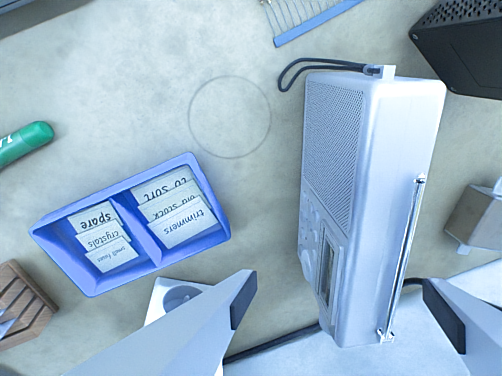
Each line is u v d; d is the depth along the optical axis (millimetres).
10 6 163
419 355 260
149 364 62
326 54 207
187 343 70
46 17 178
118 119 206
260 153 229
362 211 142
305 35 200
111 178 222
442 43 186
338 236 165
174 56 195
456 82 210
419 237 283
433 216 276
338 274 164
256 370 301
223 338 93
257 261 270
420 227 279
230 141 222
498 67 167
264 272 276
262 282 280
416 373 249
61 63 188
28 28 179
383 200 141
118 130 209
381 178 136
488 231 252
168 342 71
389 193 139
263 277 278
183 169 221
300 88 214
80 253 240
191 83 203
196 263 262
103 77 194
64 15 178
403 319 293
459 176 262
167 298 252
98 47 187
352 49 208
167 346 69
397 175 136
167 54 194
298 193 247
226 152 225
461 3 172
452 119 239
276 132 224
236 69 203
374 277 160
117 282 237
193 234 244
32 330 231
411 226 141
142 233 228
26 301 235
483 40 159
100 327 276
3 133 200
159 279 258
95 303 265
